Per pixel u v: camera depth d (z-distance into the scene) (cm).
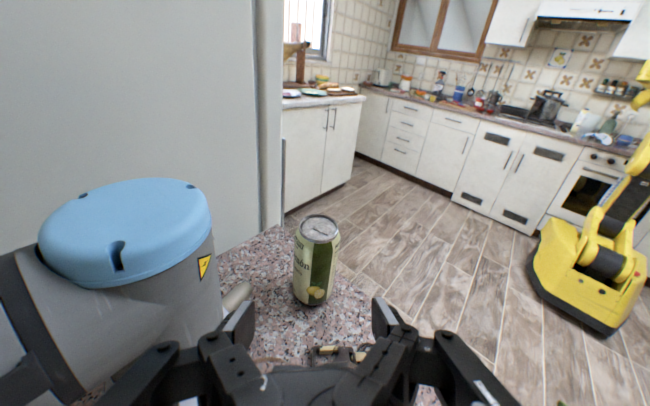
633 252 163.3
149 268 14.0
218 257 40.6
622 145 196.0
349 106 211.2
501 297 165.0
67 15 22.0
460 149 251.8
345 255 177.7
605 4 173.7
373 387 7.1
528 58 241.3
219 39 32.7
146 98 28.7
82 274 12.7
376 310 14.7
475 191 253.6
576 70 222.8
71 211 14.7
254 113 41.0
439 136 261.7
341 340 31.9
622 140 194.5
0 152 21.8
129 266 13.3
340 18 240.3
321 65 242.6
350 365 28.6
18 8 19.9
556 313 160.2
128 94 27.3
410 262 181.2
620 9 170.1
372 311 15.8
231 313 14.4
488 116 227.0
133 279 13.6
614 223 159.0
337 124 206.7
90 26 23.3
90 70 24.3
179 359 10.3
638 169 141.2
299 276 32.9
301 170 190.5
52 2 21.1
